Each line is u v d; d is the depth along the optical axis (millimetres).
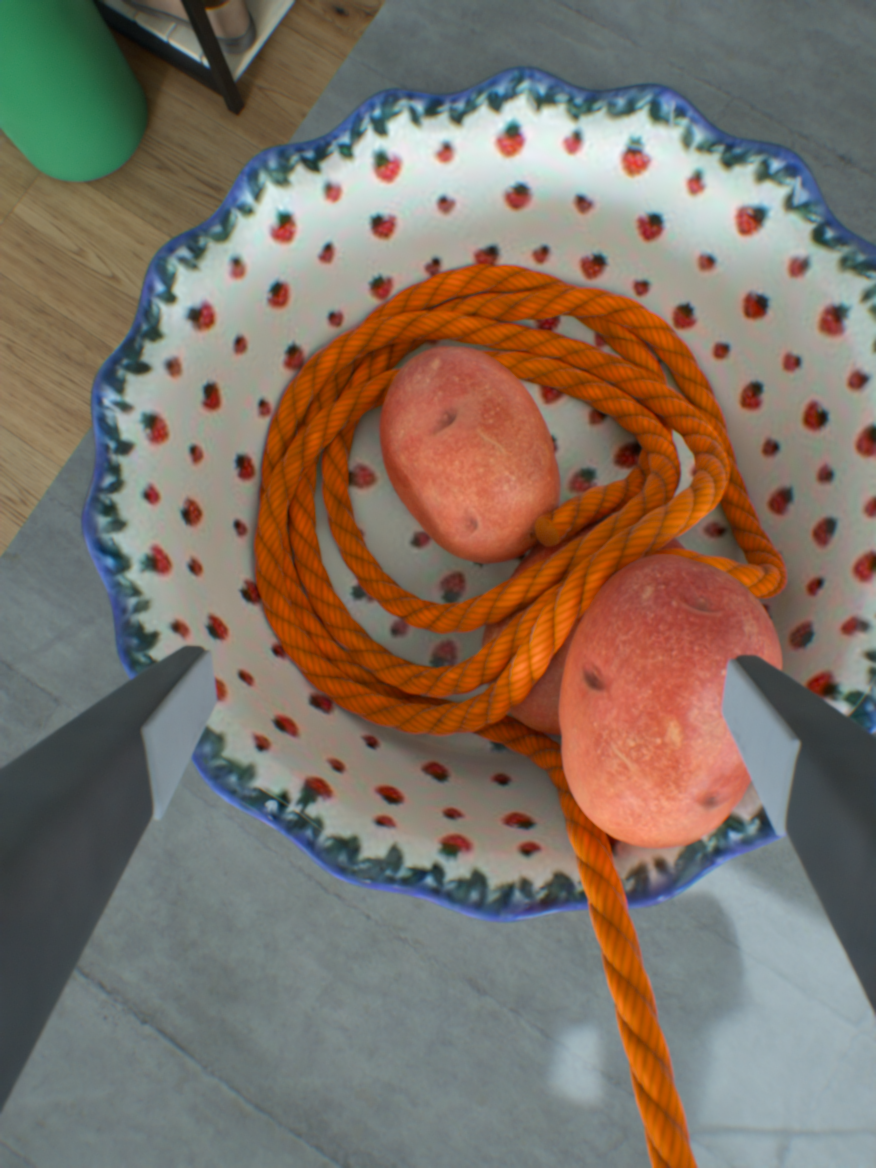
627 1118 323
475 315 341
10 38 1035
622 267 328
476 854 259
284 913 338
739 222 285
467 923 334
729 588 223
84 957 340
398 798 285
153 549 278
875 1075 320
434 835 266
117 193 1312
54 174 1302
